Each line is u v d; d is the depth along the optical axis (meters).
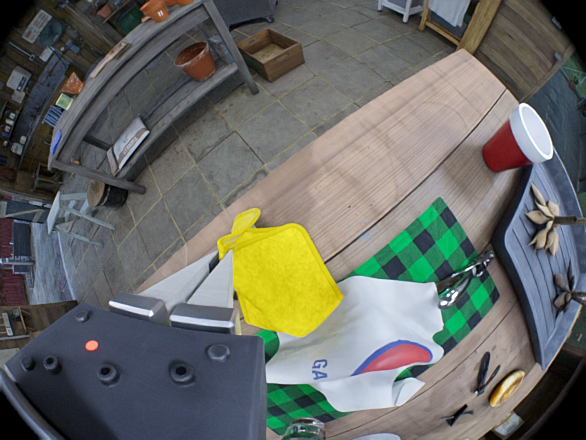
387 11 1.186
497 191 0.212
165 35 0.552
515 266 0.151
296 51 1.085
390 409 0.196
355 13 1.239
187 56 0.932
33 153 1.244
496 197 0.211
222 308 0.070
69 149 0.619
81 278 1.439
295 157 0.282
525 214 0.189
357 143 0.268
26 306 0.701
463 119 0.237
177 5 0.521
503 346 0.164
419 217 0.236
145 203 1.313
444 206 0.230
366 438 0.182
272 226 0.274
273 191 0.281
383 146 0.260
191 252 0.293
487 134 0.224
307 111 1.159
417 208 0.240
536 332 0.113
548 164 0.166
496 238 0.189
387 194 0.251
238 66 0.970
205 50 0.836
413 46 1.085
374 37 1.159
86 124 0.615
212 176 1.217
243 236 0.246
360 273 0.242
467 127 0.234
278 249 0.245
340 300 0.221
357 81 1.127
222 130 1.257
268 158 1.160
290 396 0.231
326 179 0.269
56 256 1.662
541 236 0.156
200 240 0.293
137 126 1.018
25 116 0.930
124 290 1.266
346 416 0.208
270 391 0.237
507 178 0.208
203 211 1.197
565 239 0.140
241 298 0.254
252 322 0.248
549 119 0.676
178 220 1.227
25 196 1.211
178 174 1.279
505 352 0.158
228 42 0.777
